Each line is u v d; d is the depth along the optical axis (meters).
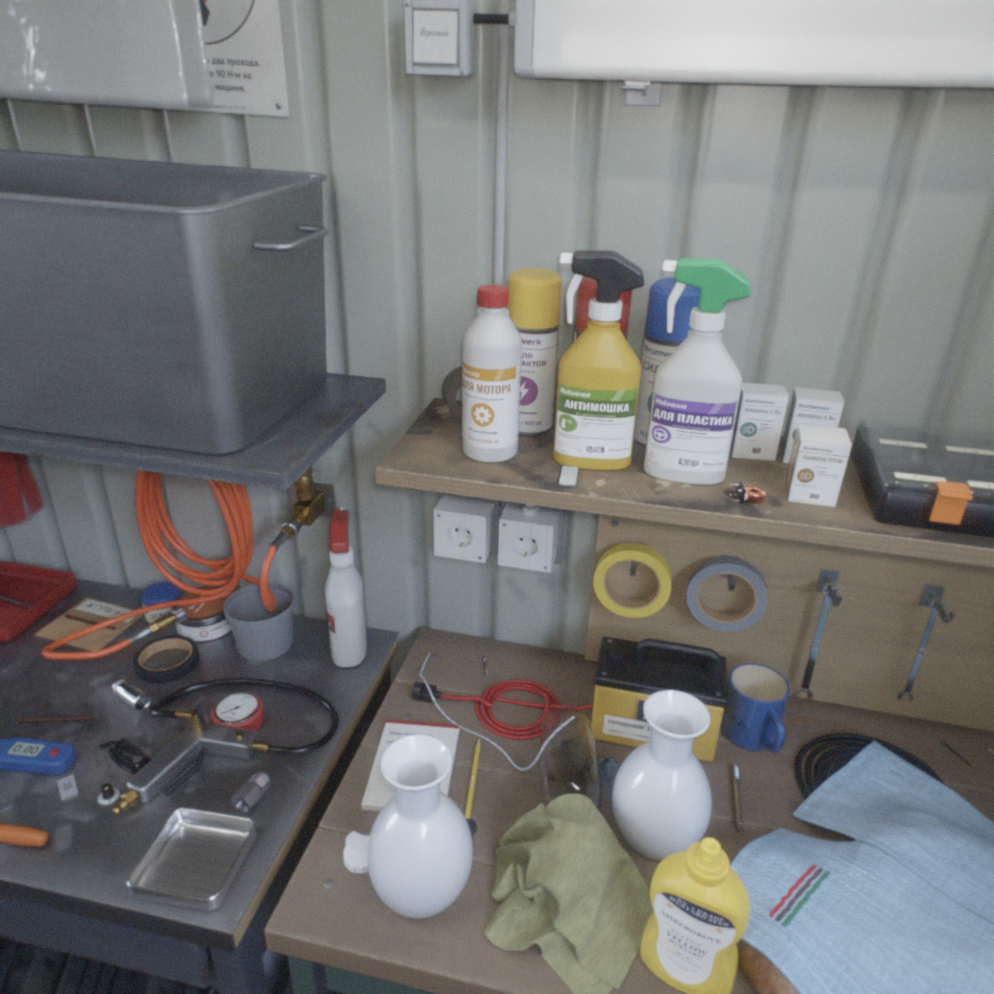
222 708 1.162
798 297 0.973
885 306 0.956
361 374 1.156
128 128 1.067
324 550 1.323
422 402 1.162
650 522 1.139
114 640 1.328
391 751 0.845
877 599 1.114
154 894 0.914
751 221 0.945
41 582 1.460
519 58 0.836
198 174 1.050
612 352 0.878
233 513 1.238
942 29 0.748
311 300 1.022
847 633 1.150
